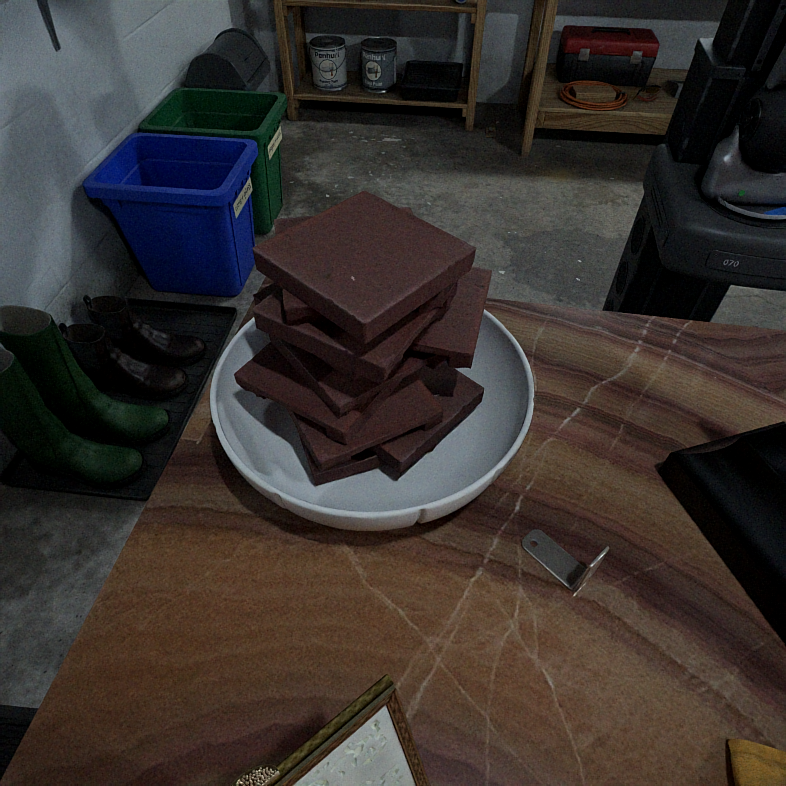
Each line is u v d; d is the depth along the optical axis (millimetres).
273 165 2027
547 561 430
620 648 391
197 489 474
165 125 1938
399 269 366
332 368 428
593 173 2438
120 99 1747
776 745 353
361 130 2712
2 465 1402
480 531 450
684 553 438
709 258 751
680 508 464
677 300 1029
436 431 458
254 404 503
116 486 1361
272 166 2016
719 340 599
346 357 370
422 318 388
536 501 468
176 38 2045
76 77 1541
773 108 663
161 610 407
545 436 513
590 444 507
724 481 432
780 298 1875
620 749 351
